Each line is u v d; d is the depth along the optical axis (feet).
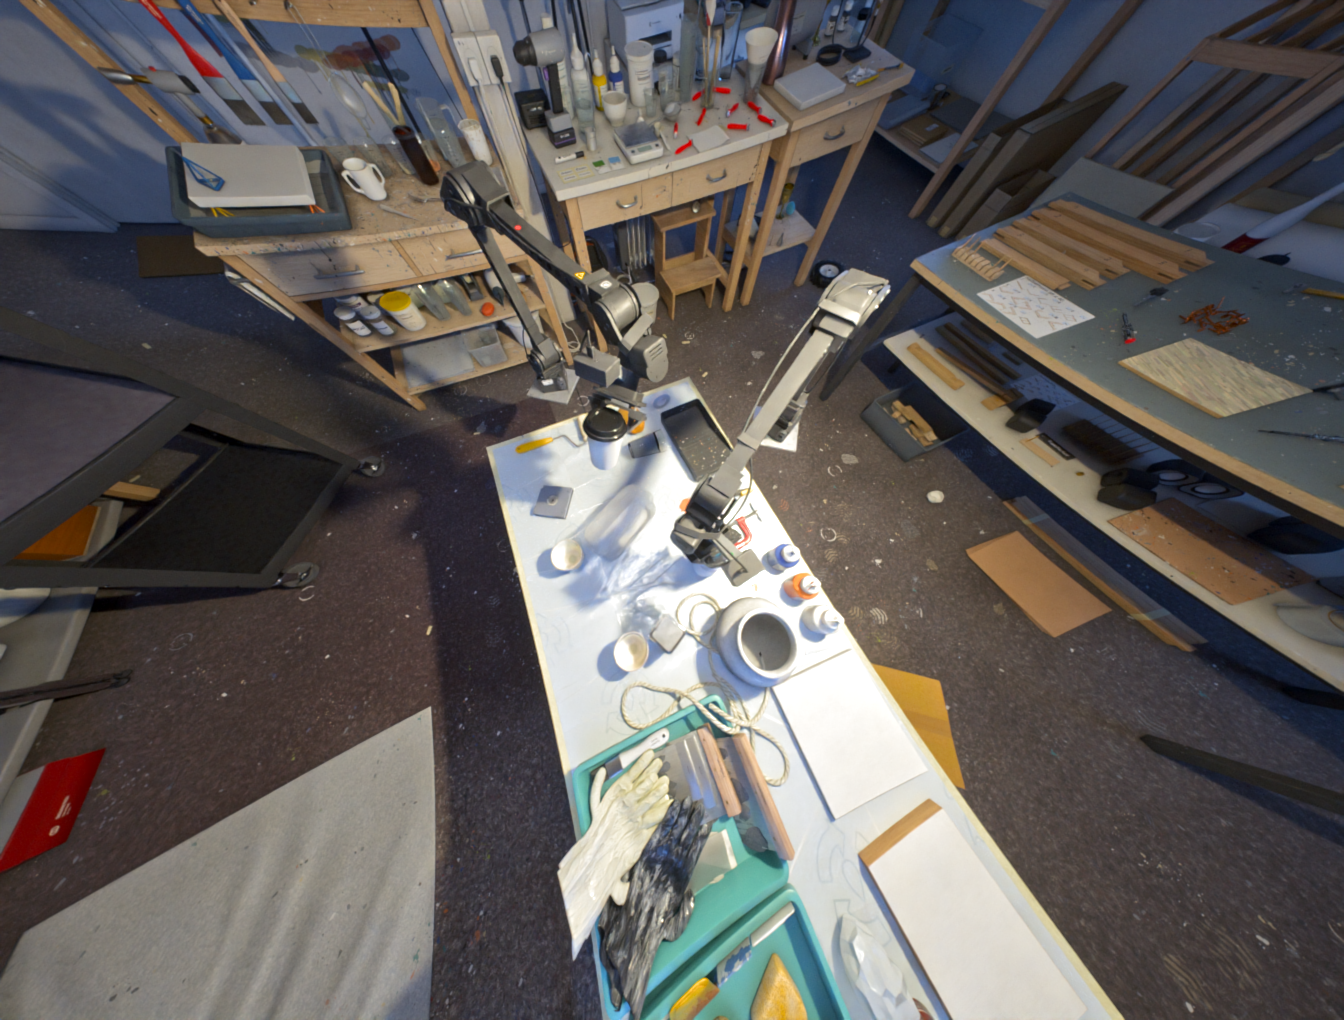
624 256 7.603
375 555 5.359
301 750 4.398
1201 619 5.006
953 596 5.055
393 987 3.689
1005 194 7.597
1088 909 3.924
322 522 5.598
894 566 5.232
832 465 5.988
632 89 5.142
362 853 4.016
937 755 3.762
